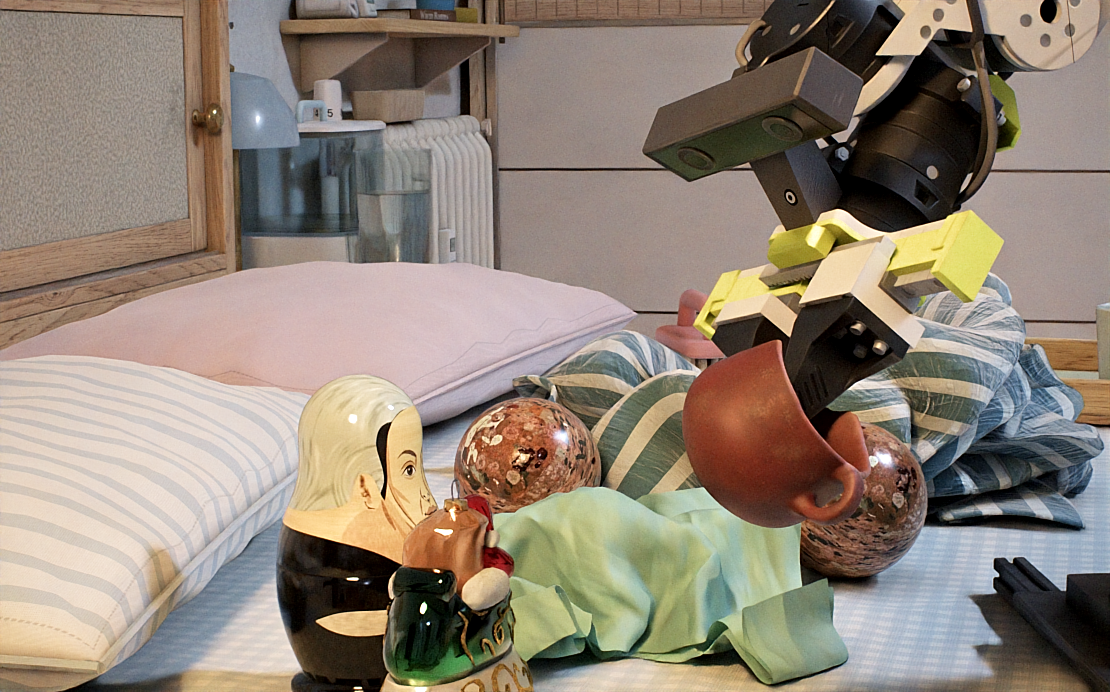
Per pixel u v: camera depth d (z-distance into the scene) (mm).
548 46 4003
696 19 3922
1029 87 3759
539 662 1142
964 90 937
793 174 917
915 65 951
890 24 933
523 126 4036
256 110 2552
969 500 1482
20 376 1326
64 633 949
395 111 3308
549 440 1383
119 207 2247
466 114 4075
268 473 1328
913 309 887
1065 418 1529
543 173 4038
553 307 2079
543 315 2023
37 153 2069
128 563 1033
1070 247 3777
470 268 2102
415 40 3758
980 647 1157
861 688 1081
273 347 1730
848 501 842
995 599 1249
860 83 878
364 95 3280
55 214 2108
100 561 1022
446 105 3950
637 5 3950
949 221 867
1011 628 1196
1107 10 965
